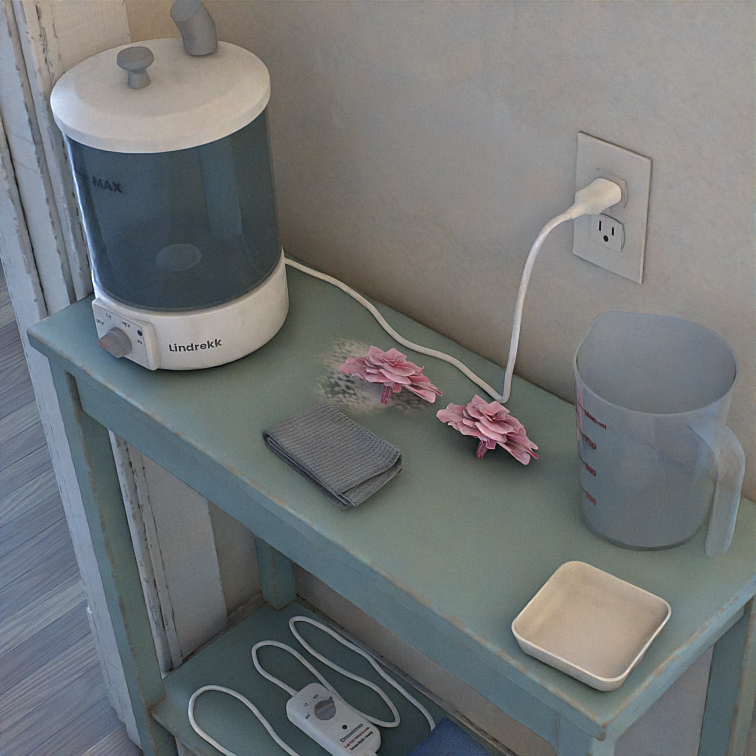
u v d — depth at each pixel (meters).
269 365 1.311
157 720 1.693
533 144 1.167
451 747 1.589
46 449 2.434
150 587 1.692
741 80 0.992
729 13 0.972
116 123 1.153
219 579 1.782
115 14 1.311
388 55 1.242
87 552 1.719
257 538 1.746
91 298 1.408
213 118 1.157
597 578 1.068
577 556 1.107
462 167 1.243
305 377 1.295
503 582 1.089
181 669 1.736
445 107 1.222
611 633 1.042
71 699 2.014
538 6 1.092
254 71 1.214
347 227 1.408
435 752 1.587
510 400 1.256
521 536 1.126
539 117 1.148
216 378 1.300
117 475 1.486
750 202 1.037
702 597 1.068
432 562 1.109
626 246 1.141
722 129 1.024
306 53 1.322
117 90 1.186
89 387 1.366
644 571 1.091
